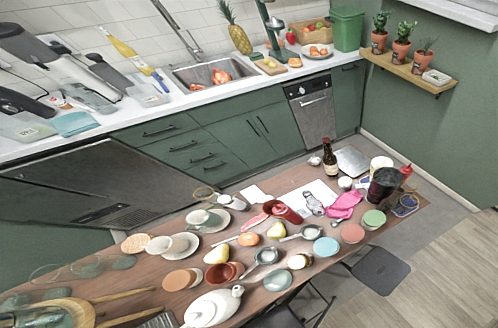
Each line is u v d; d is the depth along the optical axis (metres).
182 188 1.360
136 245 0.549
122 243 0.551
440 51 0.944
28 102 0.763
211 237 0.584
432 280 1.373
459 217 1.625
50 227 1.104
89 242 1.212
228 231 0.595
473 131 1.121
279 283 0.523
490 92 0.914
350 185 0.645
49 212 1.025
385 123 1.667
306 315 1.244
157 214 1.483
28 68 0.825
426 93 1.167
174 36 0.973
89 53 0.823
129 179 1.085
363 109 1.754
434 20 0.871
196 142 1.104
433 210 1.650
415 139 1.534
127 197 1.181
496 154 1.120
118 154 0.939
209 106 0.997
